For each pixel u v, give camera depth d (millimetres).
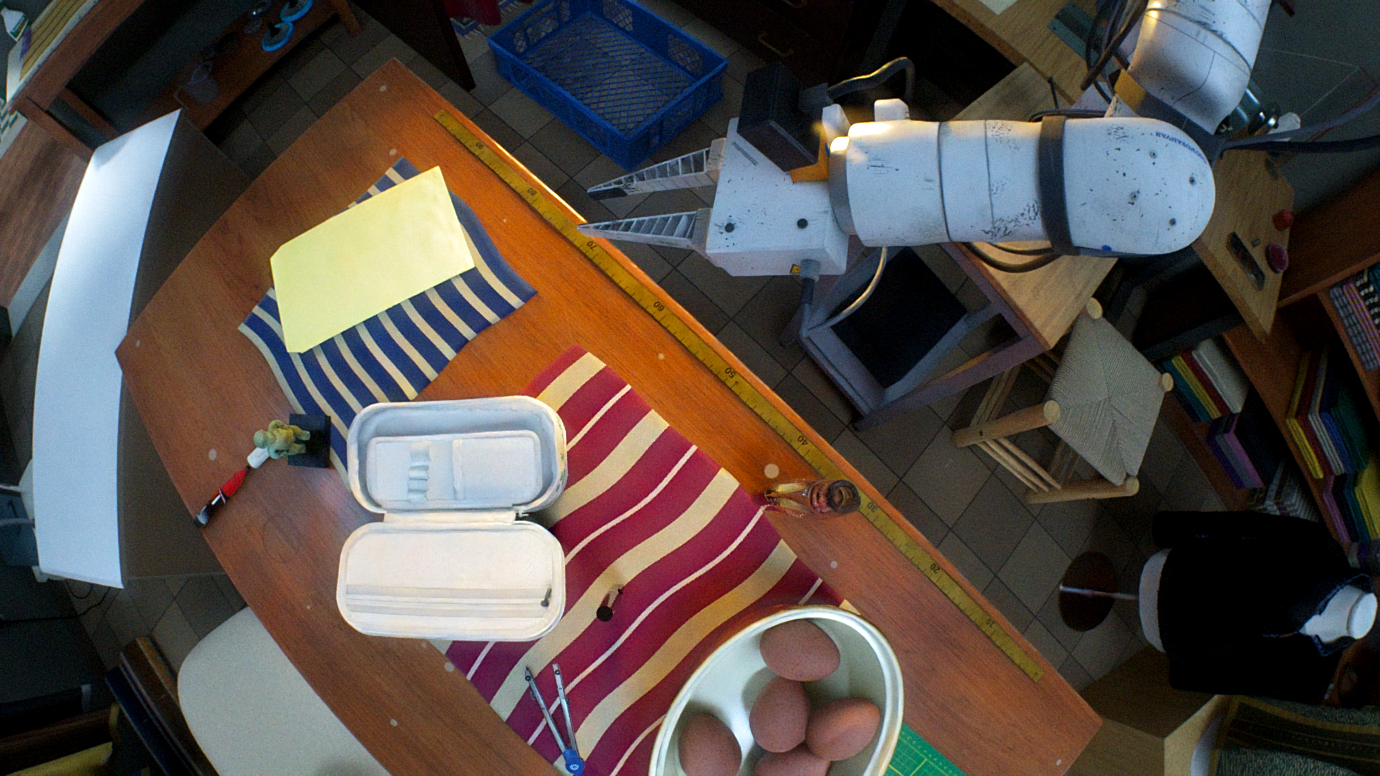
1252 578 701
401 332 622
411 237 644
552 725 525
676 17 1791
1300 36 593
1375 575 795
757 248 344
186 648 1309
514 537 521
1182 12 176
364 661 541
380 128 685
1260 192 843
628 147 1526
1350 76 521
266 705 844
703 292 1565
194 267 643
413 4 1410
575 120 1623
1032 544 1414
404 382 609
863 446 1478
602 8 1724
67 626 1205
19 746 508
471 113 1697
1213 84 179
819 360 1387
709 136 1676
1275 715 669
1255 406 1220
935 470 1463
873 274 1314
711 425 603
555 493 555
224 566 558
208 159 1293
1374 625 712
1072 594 1370
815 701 532
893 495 1449
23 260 1618
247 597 551
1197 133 202
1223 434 1294
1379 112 489
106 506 902
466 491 540
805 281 339
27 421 1452
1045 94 763
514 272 637
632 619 558
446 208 654
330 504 579
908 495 1449
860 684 513
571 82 1712
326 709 852
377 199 657
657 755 442
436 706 533
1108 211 229
